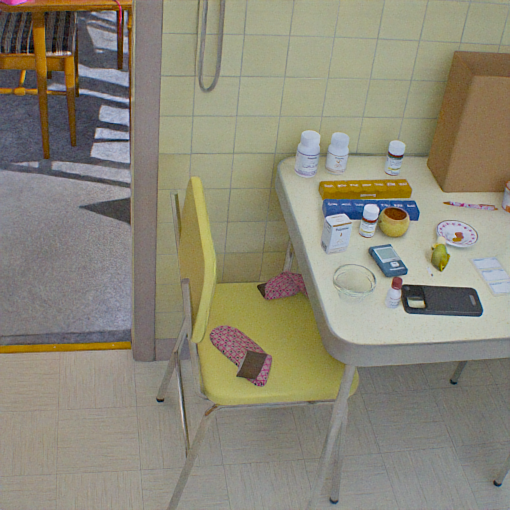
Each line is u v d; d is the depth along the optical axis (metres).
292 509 2.112
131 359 2.490
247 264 2.318
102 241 2.935
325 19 1.876
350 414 2.394
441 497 2.180
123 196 3.171
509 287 1.733
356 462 2.254
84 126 3.571
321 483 1.902
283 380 1.855
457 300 1.668
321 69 1.959
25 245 2.877
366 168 2.068
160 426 2.294
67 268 2.800
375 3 1.868
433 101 2.065
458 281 1.737
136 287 2.298
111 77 3.970
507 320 1.650
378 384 2.500
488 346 1.606
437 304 1.652
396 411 2.418
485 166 1.977
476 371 2.581
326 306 1.635
